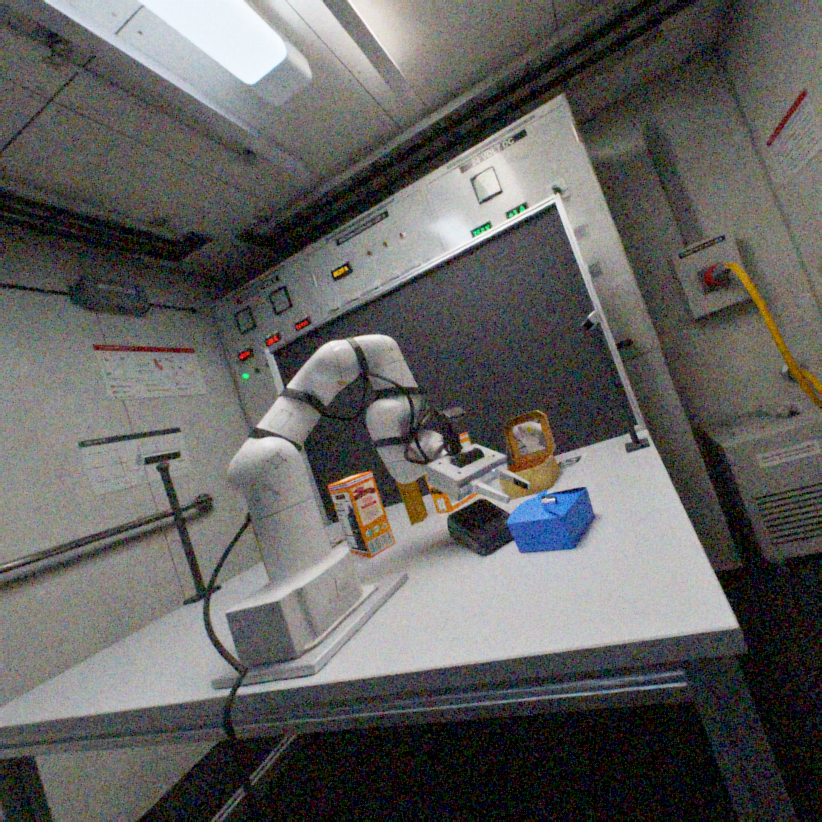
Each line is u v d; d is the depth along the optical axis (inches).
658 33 54.42
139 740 19.11
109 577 48.05
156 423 58.53
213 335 72.09
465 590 18.07
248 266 76.54
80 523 47.32
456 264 46.62
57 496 46.31
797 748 29.69
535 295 43.91
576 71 54.83
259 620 16.83
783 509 49.79
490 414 46.53
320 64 43.54
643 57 59.80
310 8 37.95
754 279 63.20
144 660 24.90
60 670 42.01
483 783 36.08
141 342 60.45
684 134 64.92
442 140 61.58
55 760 39.71
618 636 11.34
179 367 64.34
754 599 47.13
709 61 63.22
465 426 47.64
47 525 44.76
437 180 56.91
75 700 22.25
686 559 14.02
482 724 43.00
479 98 56.20
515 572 18.05
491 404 46.41
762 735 10.47
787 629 41.08
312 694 14.86
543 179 52.39
